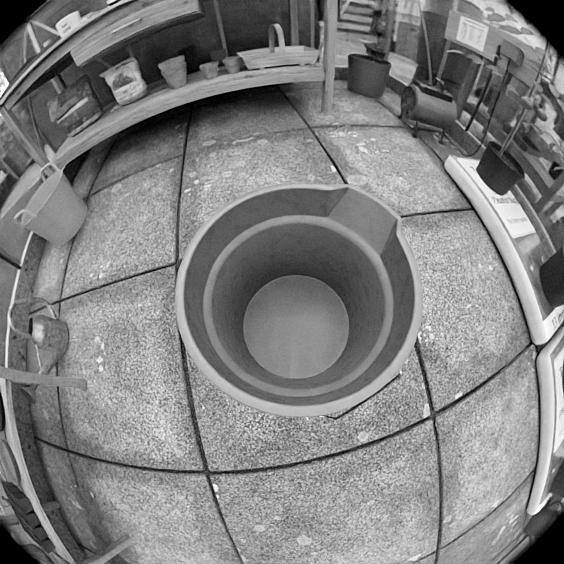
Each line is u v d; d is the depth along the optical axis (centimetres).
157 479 39.3
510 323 47.1
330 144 81.1
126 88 66.0
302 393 27.5
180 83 70.1
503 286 52.2
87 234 73.8
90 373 51.5
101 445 42.5
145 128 107.2
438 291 54.2
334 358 49.8
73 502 29.6
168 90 73.6
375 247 34.0
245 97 108.9
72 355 53.9
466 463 33.3
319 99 101.9
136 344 54.7
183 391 49.4
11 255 52.5
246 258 42.3
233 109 101.8
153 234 68.9
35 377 30.8
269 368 50.1
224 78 70.0
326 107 90.3
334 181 71.8
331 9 38.5
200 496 37.7
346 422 44.3
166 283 61.2
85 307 60.4
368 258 35.1
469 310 51.0
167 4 25.7
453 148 82.3
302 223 38.4
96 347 54.8
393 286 31.1
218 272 35.8
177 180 78.9
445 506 28.3
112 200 80.0
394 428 42.1
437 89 59.8
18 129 35.8
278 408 20.8
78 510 28.3
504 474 26.1
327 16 42.4
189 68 80.5
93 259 68.0
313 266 52.2
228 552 29.0
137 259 65.5
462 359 46.1
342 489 37.1
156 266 63.7
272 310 55.4
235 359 32.1
